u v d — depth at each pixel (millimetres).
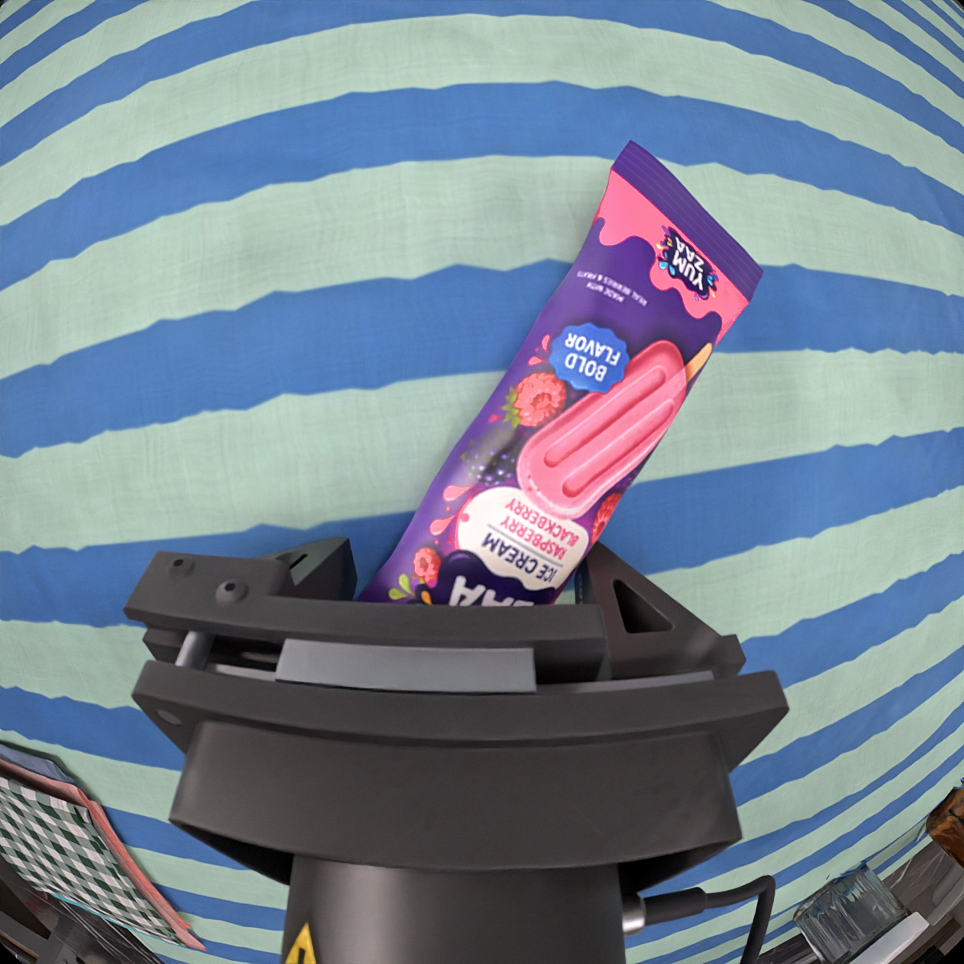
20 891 162
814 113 135
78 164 115
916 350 153
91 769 147
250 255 129
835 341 148
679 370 116
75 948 178
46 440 129
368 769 58
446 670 71
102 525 135
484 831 51
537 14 123
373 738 60
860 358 150
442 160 130
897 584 167
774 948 229
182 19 108
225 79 117
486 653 74
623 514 149
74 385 128
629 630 120
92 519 134
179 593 78
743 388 147
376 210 131
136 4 102
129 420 132
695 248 122
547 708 63
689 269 117
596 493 117
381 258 133
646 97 131
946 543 169
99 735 145
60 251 120
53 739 144
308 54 119
